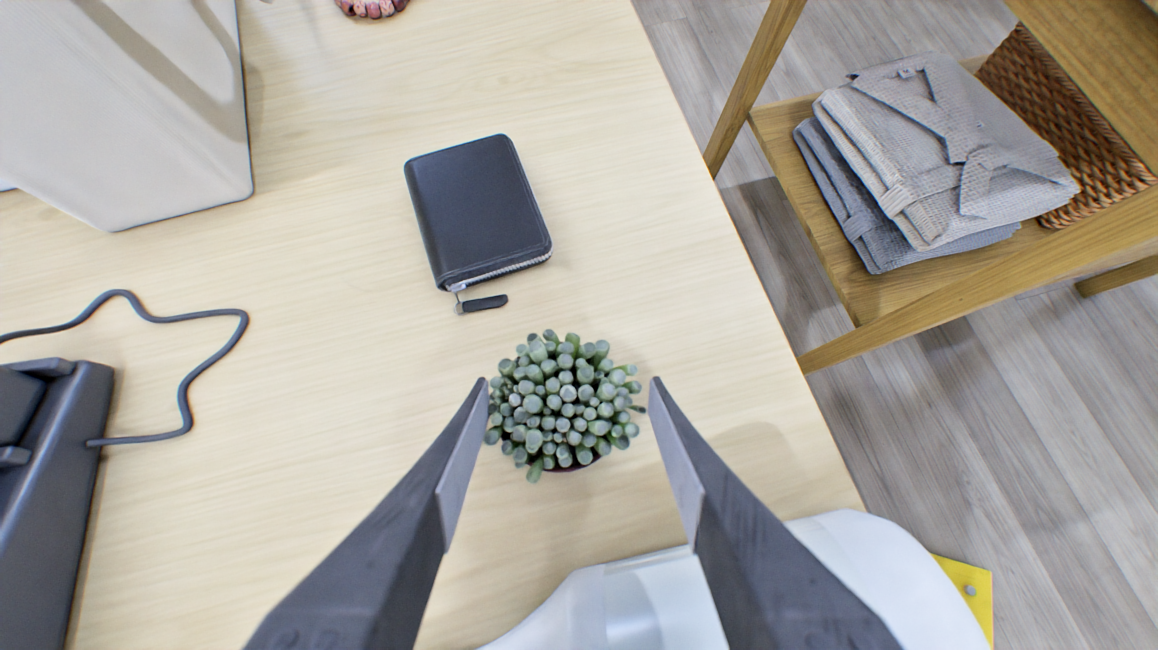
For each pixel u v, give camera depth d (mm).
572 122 322
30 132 219
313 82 336
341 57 344
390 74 338
